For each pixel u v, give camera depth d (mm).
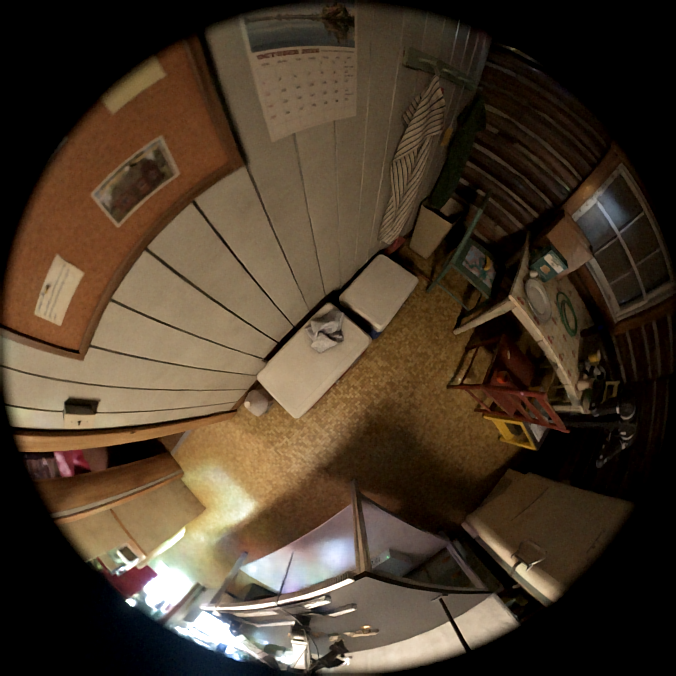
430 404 1298
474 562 513
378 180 647
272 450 1229
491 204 985
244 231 417
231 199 316
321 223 637
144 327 326
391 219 868
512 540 351
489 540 467
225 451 1214
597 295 555
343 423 1280
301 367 997
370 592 262
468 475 1136
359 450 1231
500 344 942
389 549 803
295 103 192
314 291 1026
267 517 1073
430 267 1561
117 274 184
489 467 1136
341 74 150
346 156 433
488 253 1098
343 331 1039
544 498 467
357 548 477
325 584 297
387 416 1287
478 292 1509
